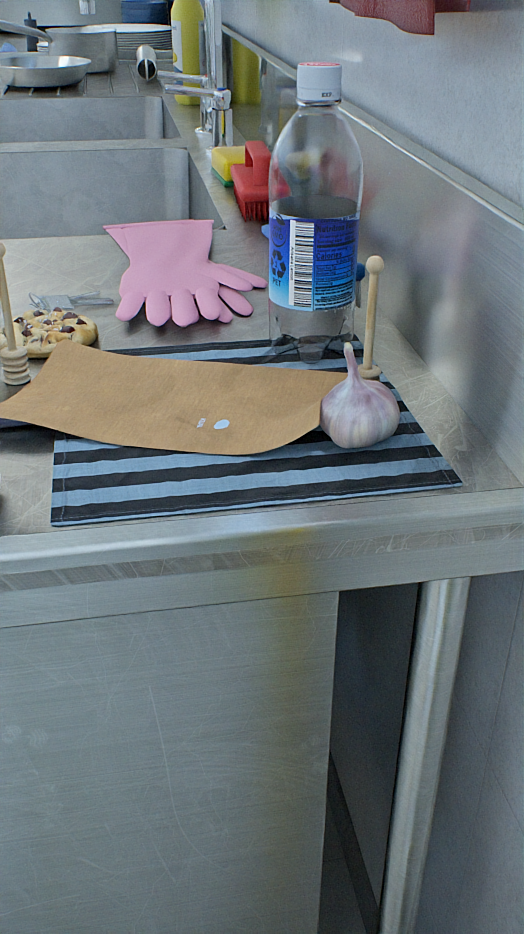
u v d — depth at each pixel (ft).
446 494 1.720
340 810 4.357
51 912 2.331
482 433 2.008
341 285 2.227
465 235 2.008
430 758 2.092
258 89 4.463
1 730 1.965
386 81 2.789
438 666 1.937
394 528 1.658
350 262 2.218
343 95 3.295
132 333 2.516
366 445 1.888
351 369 1.893
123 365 2.307
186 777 2.153
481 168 2.139
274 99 4.075
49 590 1.591
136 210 4.936
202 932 2.499
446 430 2.025
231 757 2.145
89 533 1.596
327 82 2.019
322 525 1.629
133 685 1.966
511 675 2.220
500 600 2.248
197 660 1.962
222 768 2.160
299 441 1.970
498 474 1.858
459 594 1.837
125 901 2.363
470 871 2.643
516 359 1.802
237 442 1.948
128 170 4.823
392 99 2.747
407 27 1.934
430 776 2.129
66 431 1.954
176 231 3.293
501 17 1.966
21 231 4.881
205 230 3.314
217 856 2.333
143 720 2.028
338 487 1.804
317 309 2.235
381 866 3.732
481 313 1.957
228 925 2.503
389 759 3.455
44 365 2.286
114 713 2.000
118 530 1.605
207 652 1.955
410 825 2.222
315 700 2.095
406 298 2.456
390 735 3.410
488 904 2.517
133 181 4.856
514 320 1.796
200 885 2.385
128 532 1.600
